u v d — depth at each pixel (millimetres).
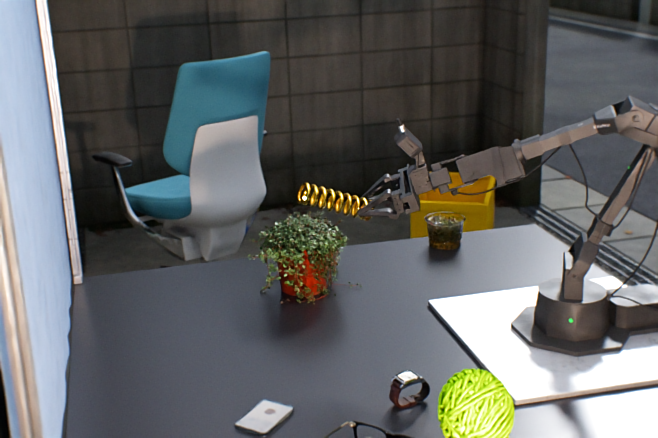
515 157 1633
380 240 4410
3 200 871
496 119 4976
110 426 1483
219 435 1444
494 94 4967
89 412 1527
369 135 5024
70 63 4518
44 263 1452
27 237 1241
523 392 1519
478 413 1318
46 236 1567
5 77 1192
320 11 4756
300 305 1905
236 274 2081
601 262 4067
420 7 4886
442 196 4374
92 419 1506
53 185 1848
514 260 2106
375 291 1961
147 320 1862
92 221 4773
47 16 1899
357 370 1629
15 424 973
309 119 4910
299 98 4862
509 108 4806
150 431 1464
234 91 3170
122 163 3239
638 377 1557
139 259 4277
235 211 3287
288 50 4772
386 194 1652
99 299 1973
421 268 2078
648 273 3930
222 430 1458
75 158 4657
